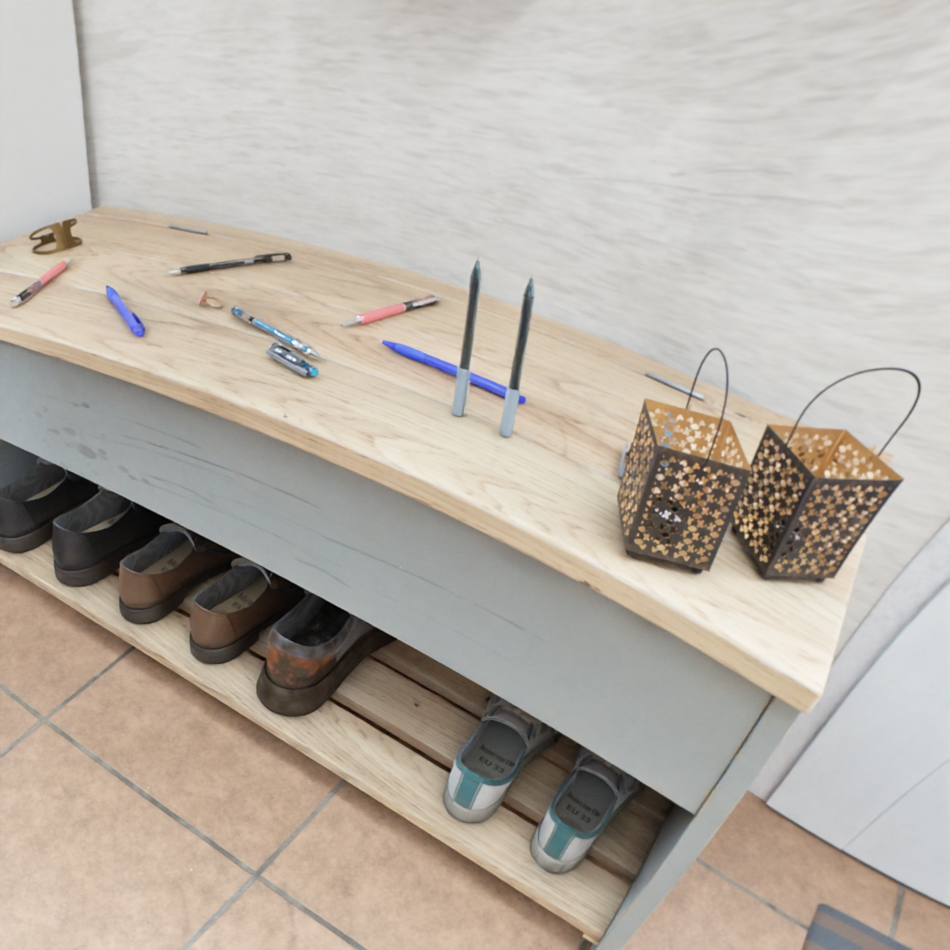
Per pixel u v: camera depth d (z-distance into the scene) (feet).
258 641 3.279
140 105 2.929
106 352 2.226
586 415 1.971
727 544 1.620
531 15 1.900
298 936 2.736
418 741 2.947
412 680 3.445
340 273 2.619
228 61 2.551
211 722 3.342
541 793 2.764
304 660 2.850
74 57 2.859
